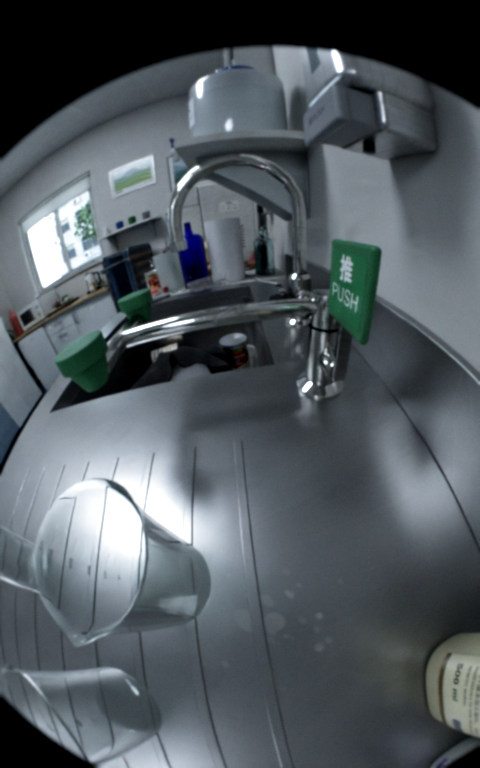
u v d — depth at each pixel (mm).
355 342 311
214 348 598
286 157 254
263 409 237
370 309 107
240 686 78
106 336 463
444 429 164
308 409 233
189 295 607
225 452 202
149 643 93
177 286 753
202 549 144
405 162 91
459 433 146
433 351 161
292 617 111
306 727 52
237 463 192
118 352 159
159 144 778
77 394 353
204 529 155
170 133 701
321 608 113
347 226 253
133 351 615
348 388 254
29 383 1647
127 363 576
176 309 624
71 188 766
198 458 199
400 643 87
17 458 204
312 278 424
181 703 63
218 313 174
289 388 258
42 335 1469
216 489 177
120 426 233
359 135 68
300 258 295
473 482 131
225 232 547
